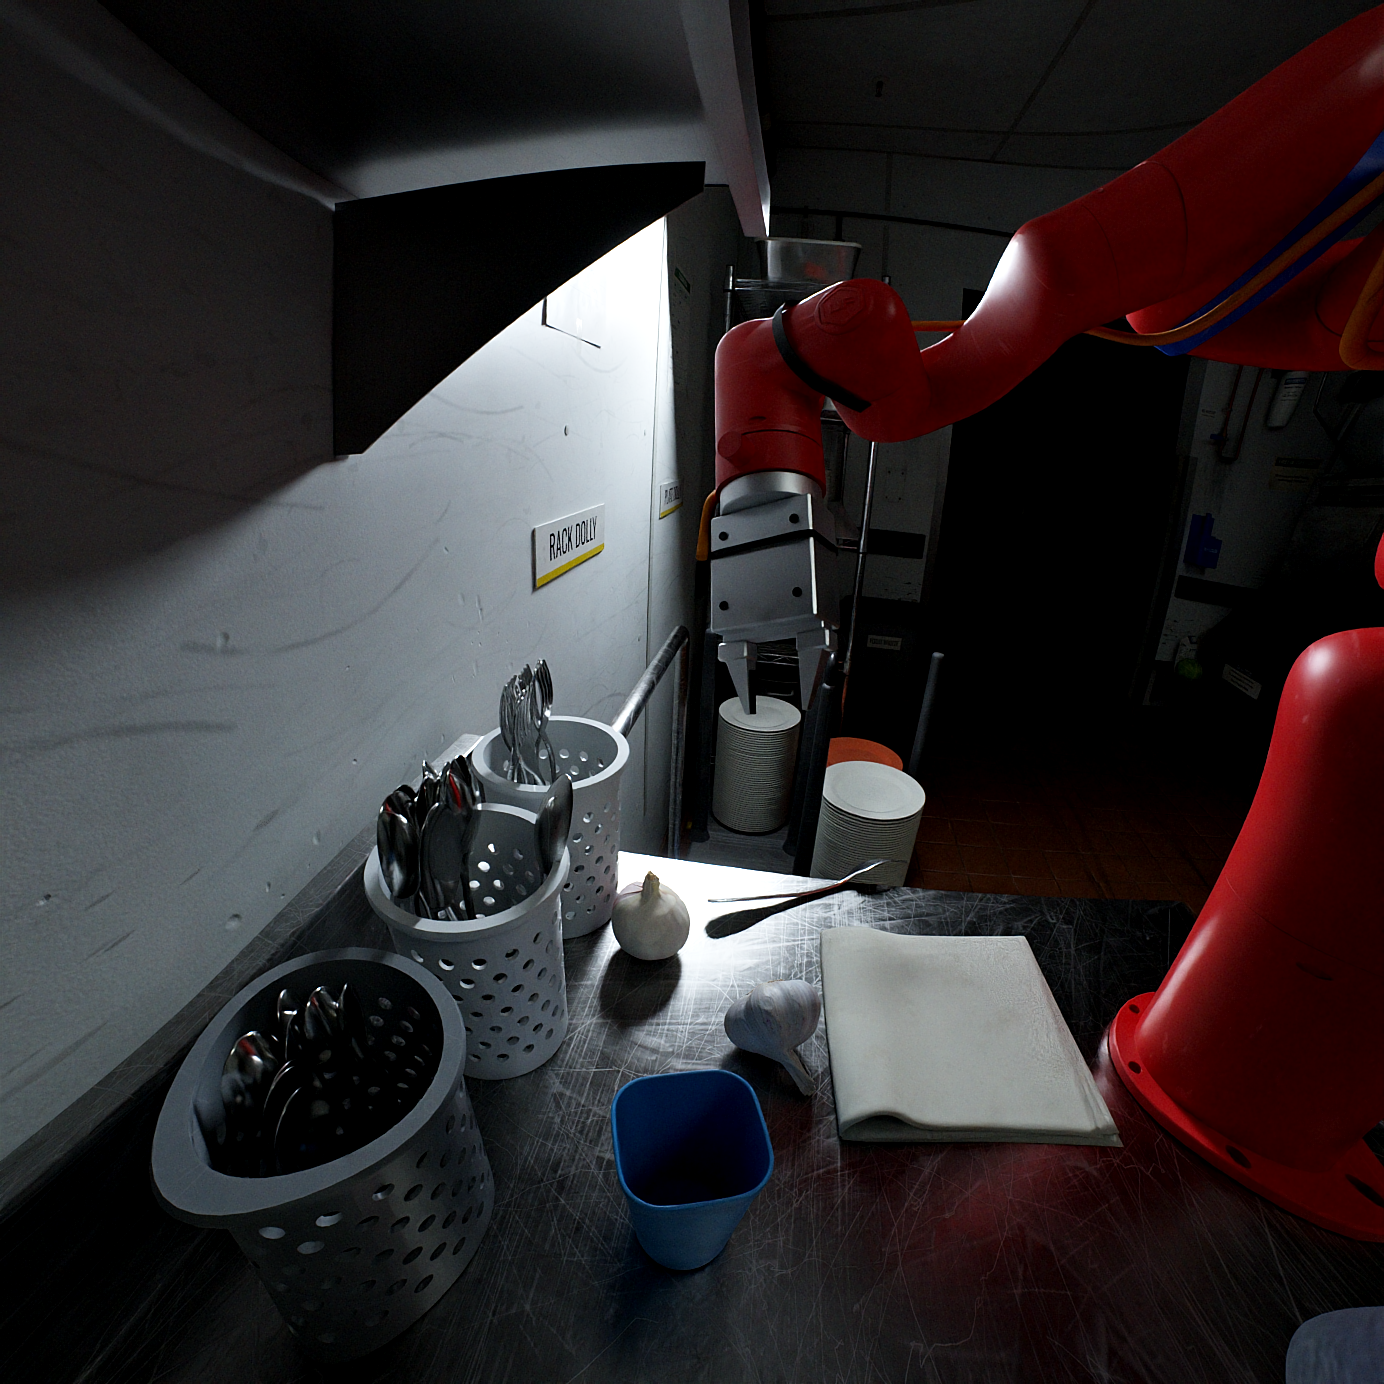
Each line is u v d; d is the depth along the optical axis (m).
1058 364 6.727
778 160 2.359
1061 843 2.046
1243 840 0.281
